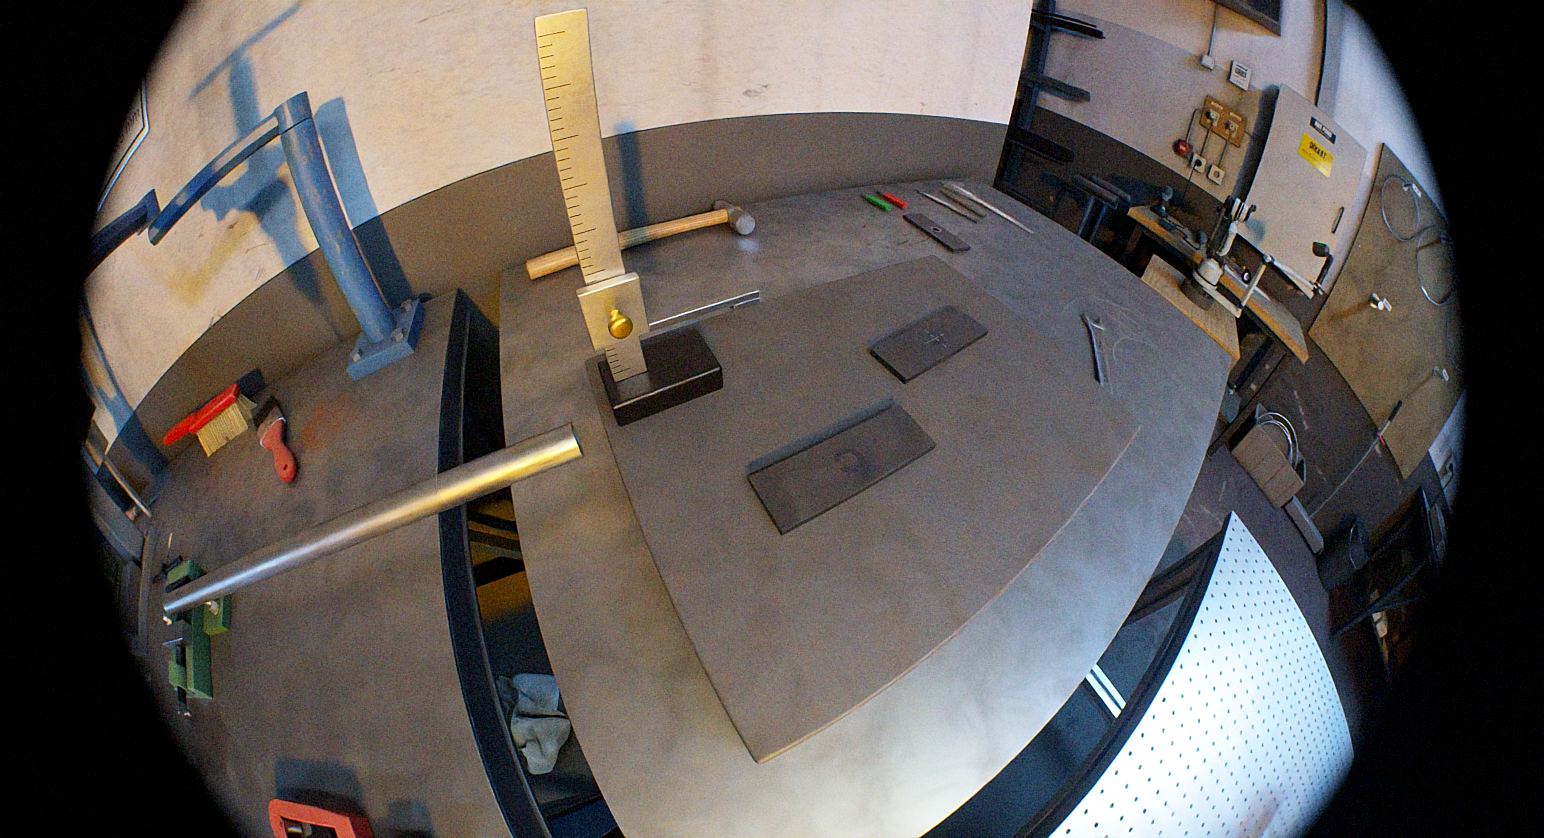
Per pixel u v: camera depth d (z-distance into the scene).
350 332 0.404
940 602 0.193
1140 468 0.293
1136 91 1.342
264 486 0.222
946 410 0.288
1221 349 0.446
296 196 0.252
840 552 0.215
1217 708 0.178
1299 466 0.954
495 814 0.115
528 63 0.350
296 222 0.269
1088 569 0.233
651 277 0.473
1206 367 0.407
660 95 0.464
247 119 0.136
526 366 0.364
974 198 0.721
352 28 0.181
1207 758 0.141
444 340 0.391
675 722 0.177
